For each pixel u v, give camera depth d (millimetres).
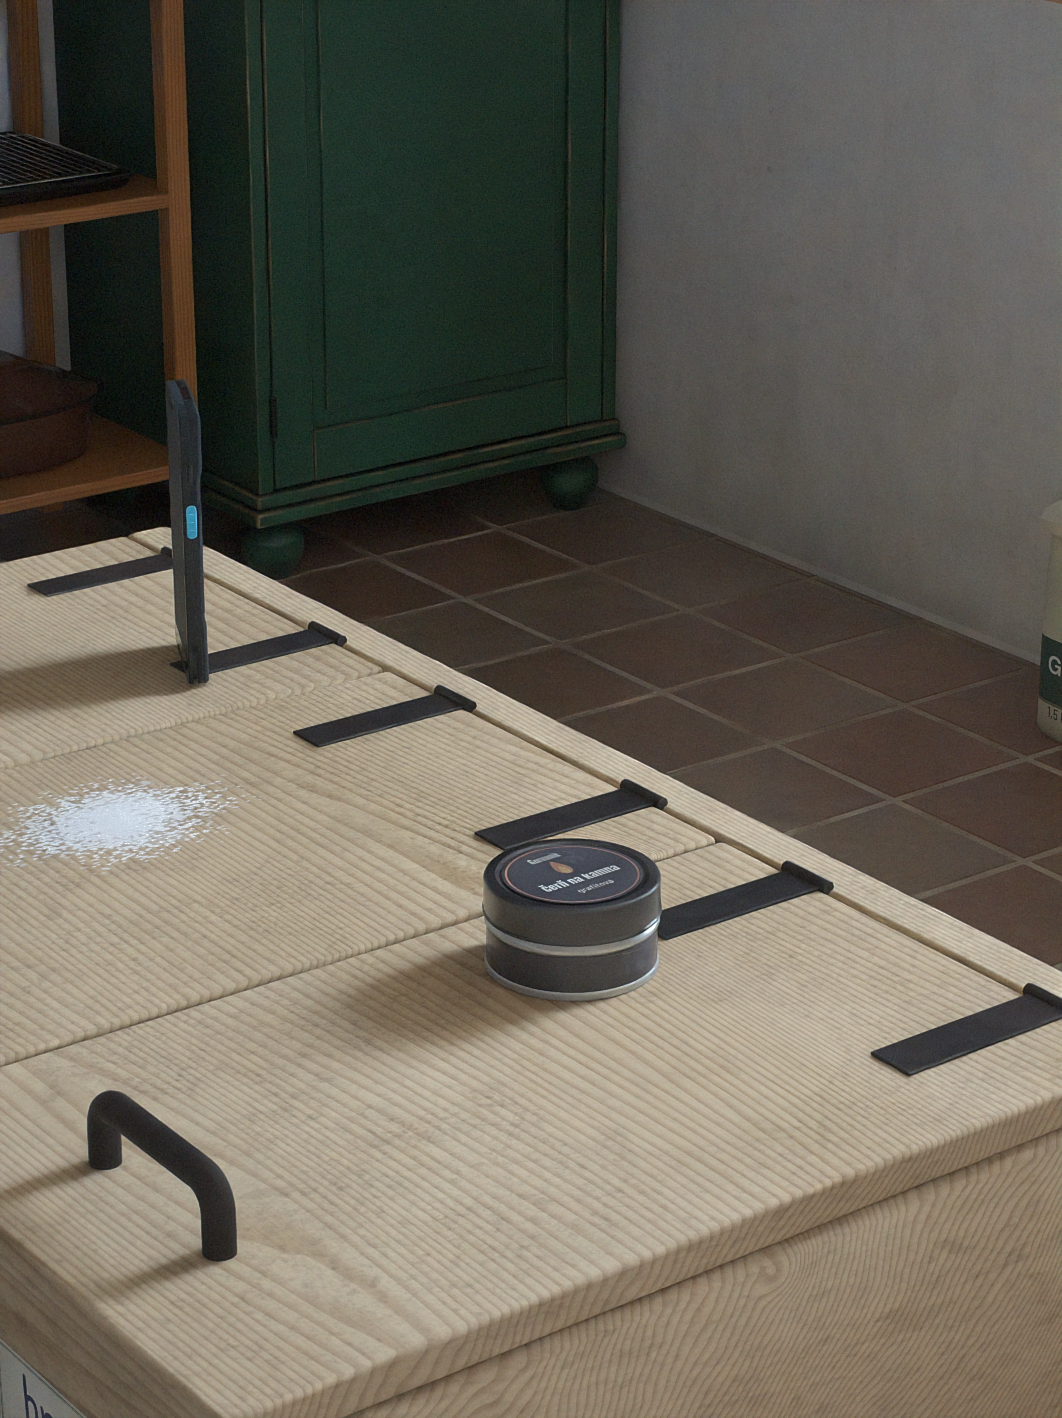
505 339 4310
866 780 3629
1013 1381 1488
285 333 4100
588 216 4329
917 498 4068
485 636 4044
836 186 4063
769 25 4098
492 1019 1515
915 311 3998
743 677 3917
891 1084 1457
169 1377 1245
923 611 4105
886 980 1552
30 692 1892
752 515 4335
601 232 4350
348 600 4163
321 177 4069
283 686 1901
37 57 4270
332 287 4124
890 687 3888
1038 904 3334
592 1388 1325
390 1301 1292
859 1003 1530
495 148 4210
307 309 4109
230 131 4016
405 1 4063
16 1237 1337
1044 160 3770
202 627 1882
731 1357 1369
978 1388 1475
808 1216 1374
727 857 1681
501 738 1828
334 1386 1242
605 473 4574
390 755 1806
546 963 1527
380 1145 1406
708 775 3641
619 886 1539
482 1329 1280
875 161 3997
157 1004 1528
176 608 1942
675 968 1564
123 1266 1316
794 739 3742
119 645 1962
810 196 4106
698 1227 1344
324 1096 1447
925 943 1593
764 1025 1509
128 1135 1354
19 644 1964
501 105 4196
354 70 4049
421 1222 1348
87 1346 1326
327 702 1878
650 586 4212
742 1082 1459
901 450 4073
